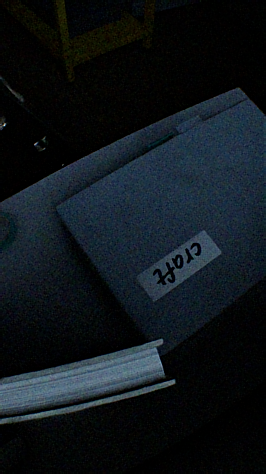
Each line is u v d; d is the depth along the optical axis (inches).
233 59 61.09
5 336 13.37
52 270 14.47
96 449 11.89
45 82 56.90
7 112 22.20
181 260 12.31
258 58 61.86
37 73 57.80
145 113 54.69
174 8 67.33
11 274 14.32
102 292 14.22
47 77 57.39
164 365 13.25
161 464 11.94
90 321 13.78
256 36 64.98
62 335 13.52
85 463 11.64
